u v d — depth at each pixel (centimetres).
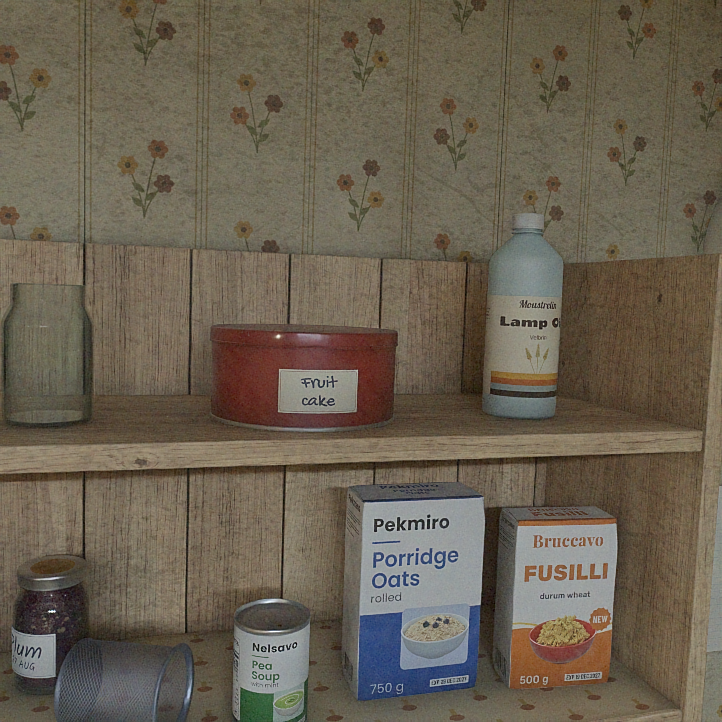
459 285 97.0
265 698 68.4
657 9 103.2
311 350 65.5
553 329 77.1
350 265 92.5
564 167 101.3
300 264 90.7
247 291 89.1
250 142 89.0
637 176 104.7
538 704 77.0
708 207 108.7
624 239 105.1
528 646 79.5
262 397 66.3
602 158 102.9
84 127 83.6
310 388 65.7
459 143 96.6
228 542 91.2
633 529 84.8
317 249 92.5
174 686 78.1
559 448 69.6
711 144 107.8
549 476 102.5
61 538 85.6
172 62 85.6
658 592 80.6
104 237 85.3
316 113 90.9
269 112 89.3
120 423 67.1
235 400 67.8
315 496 93.9
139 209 86.1
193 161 87.3
